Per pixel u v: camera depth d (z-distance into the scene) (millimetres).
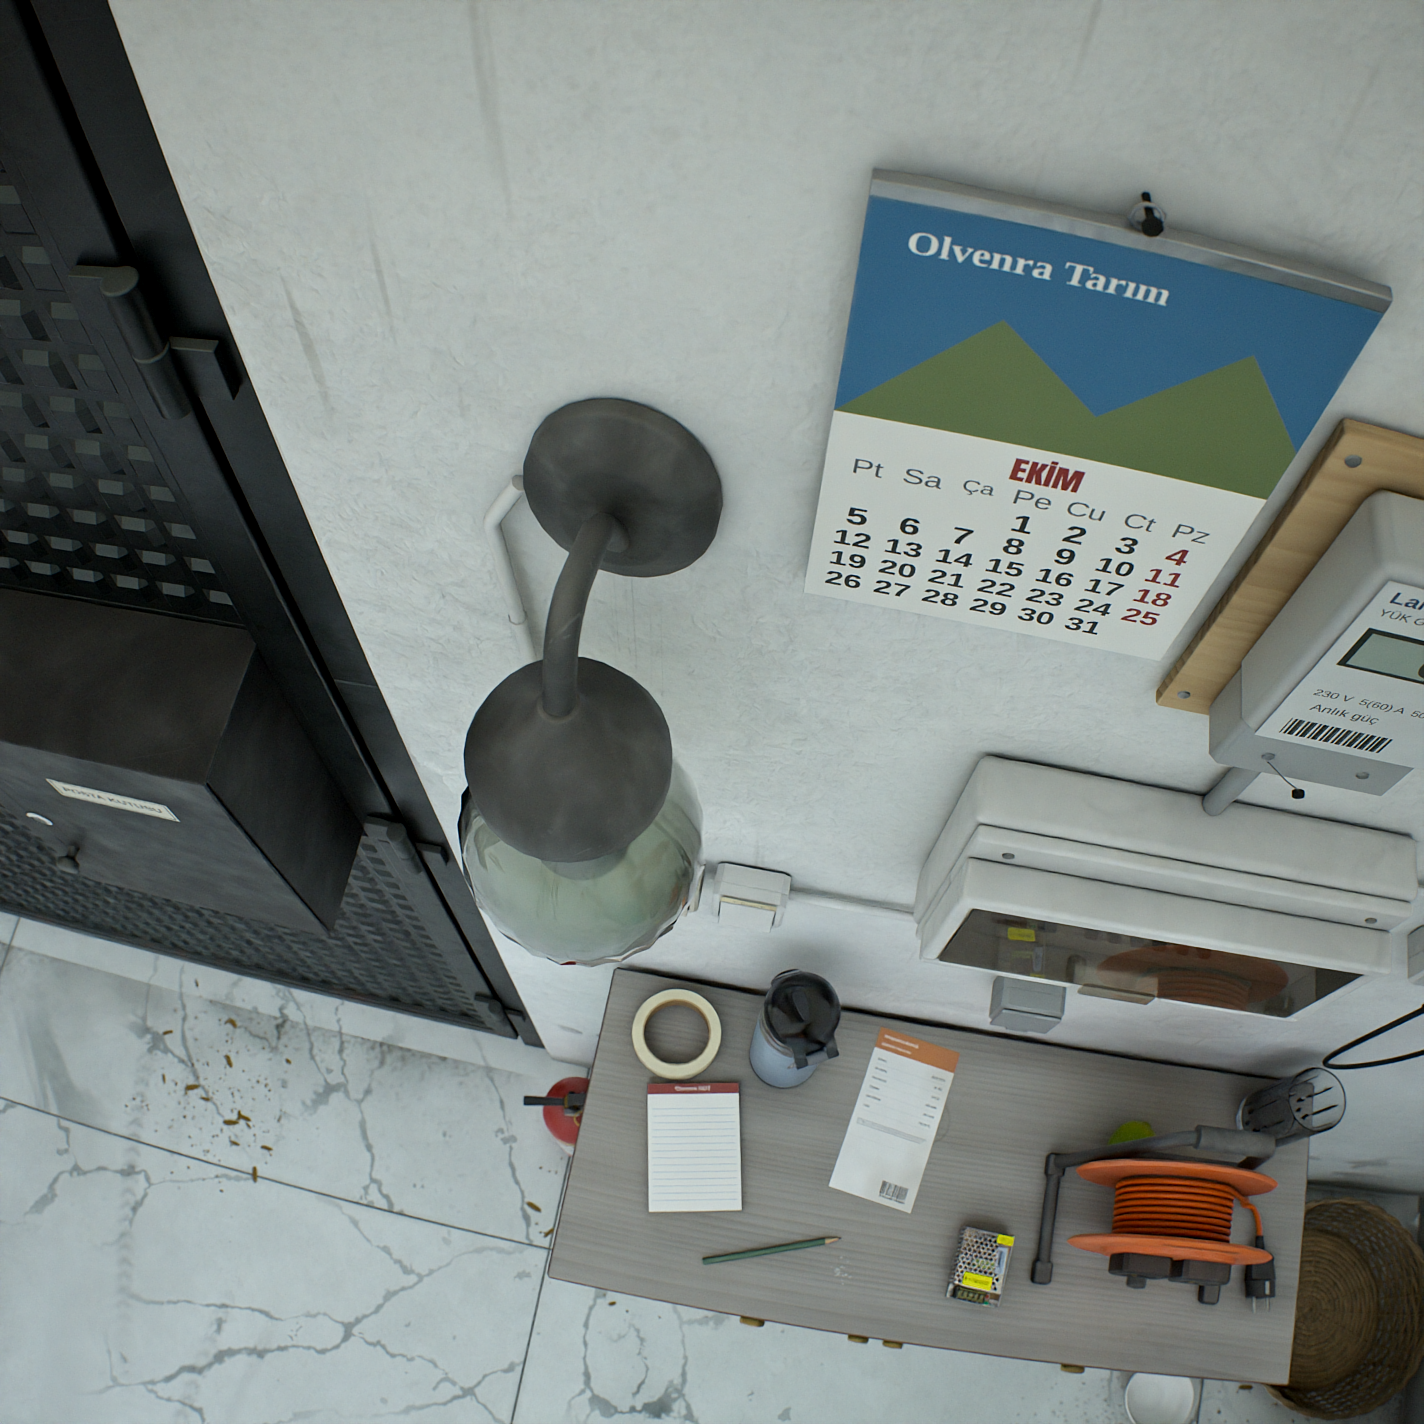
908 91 400
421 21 404
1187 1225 1189
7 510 842
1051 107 392
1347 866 801
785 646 767
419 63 422
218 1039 2233
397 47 416
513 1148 2171
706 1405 1992
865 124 416
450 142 456
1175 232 415
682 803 1023
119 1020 2239
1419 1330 1937
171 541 851
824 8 375
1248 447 500
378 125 452
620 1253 1359
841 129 421
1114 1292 1344
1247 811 816
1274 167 390
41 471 792
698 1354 2029
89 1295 2021
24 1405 1926
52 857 1806
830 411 564
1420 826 805
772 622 744
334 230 510
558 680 558
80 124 499
